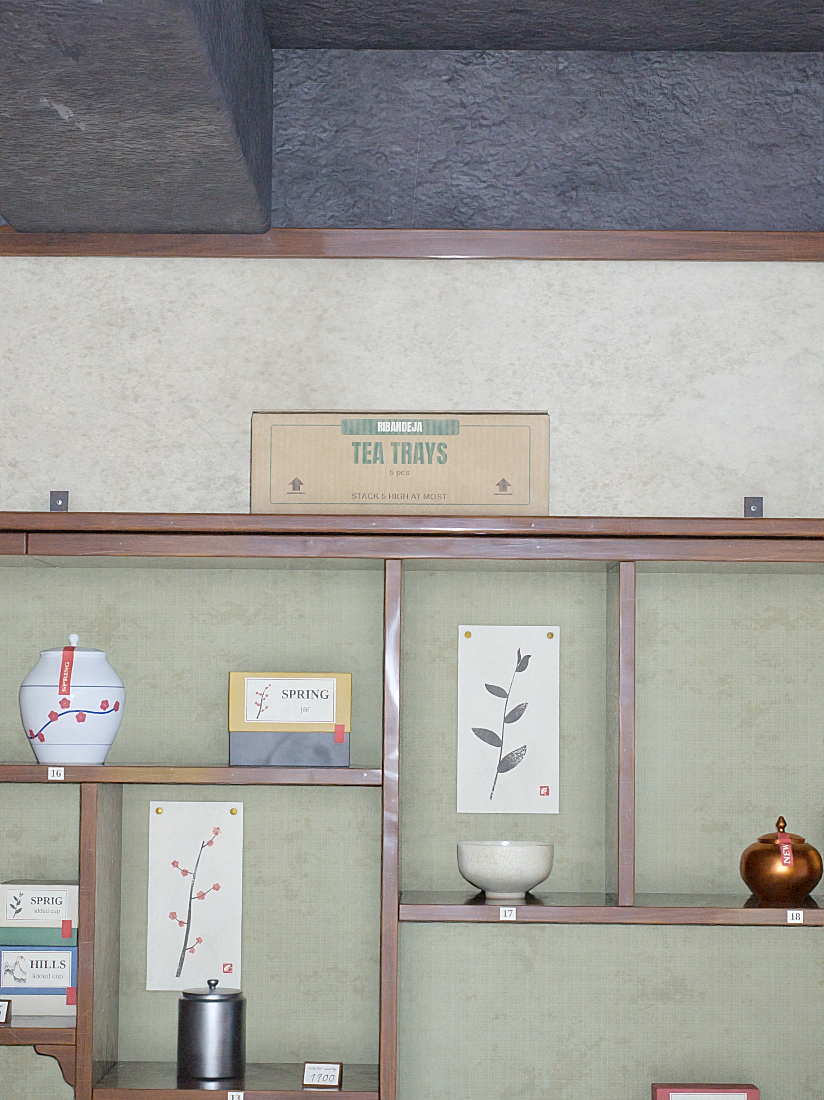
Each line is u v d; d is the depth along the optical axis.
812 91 3.177
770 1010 3.078
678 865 3.092
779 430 3.150
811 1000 3.078
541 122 3.178
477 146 3.177
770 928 3.085
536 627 3.115
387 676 2.883
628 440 3.151
